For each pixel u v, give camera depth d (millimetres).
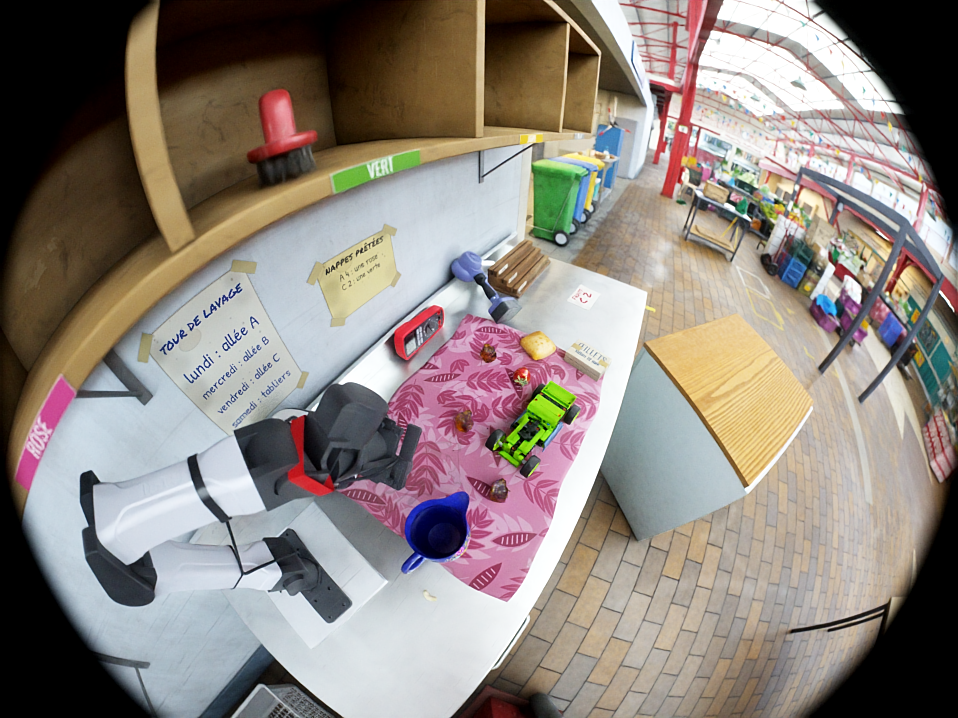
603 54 2273
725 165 9908
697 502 757
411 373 735
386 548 449
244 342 402
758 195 4349
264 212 138
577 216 3341
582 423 637
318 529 448
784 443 618
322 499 503
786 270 3125
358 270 583
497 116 502
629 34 1497
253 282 380
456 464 573
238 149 244
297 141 146
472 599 392
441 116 279
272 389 490
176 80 93
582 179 2905
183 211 90
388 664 294
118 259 152
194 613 303
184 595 288
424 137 312
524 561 439
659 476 954
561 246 3109
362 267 589
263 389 470
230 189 231
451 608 380
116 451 190
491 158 811
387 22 190
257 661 510
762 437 647
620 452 1199
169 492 130
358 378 677
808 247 2716
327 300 542
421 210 668
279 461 209
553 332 845
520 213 1182
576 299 959
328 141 364
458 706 242
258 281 388
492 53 390
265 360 455
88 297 96
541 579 415
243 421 442
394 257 665
